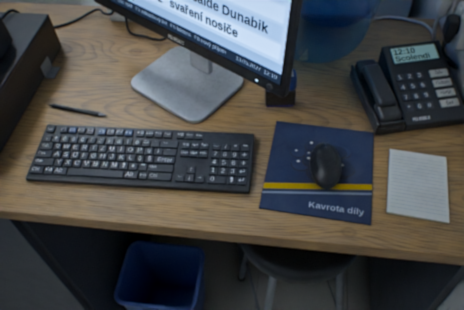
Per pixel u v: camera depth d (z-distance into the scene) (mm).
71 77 1080
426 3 1295
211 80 1033
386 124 899
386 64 968
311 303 1649
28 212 849
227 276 1728
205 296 1684
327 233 791
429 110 922
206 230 807
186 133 924
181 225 815
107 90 1046
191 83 1030
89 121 987
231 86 1017
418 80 949
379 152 896
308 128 940
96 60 1115
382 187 845
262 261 1092
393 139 915
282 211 821
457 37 900
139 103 1014
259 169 884
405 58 968
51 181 883
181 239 1836
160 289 1703
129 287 1487
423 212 802
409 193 828
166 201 849
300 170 874
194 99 997
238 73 874
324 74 1044
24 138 965
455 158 878
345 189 843
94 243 1300
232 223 813
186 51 1101
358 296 1656
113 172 876
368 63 991
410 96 935
